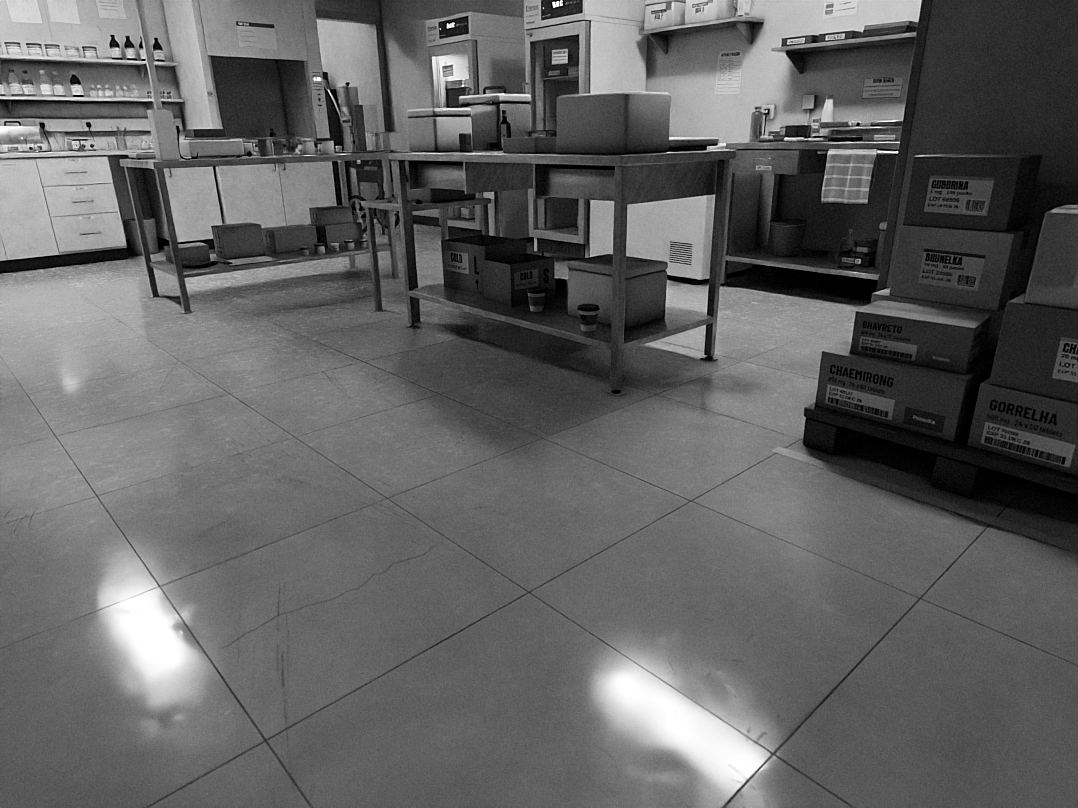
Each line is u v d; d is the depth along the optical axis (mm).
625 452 2249
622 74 5113
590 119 2548
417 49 7328
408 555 1720
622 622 1471
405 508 1937
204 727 1229
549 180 2825
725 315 3881
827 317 3801
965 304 2102
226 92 6744
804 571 1629
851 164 3718
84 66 6022
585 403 2662
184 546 1776
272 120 7091
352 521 1877
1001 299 2039
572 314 3097
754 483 2037
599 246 5168
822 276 4715
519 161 2782
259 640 1439
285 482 2096
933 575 1606
